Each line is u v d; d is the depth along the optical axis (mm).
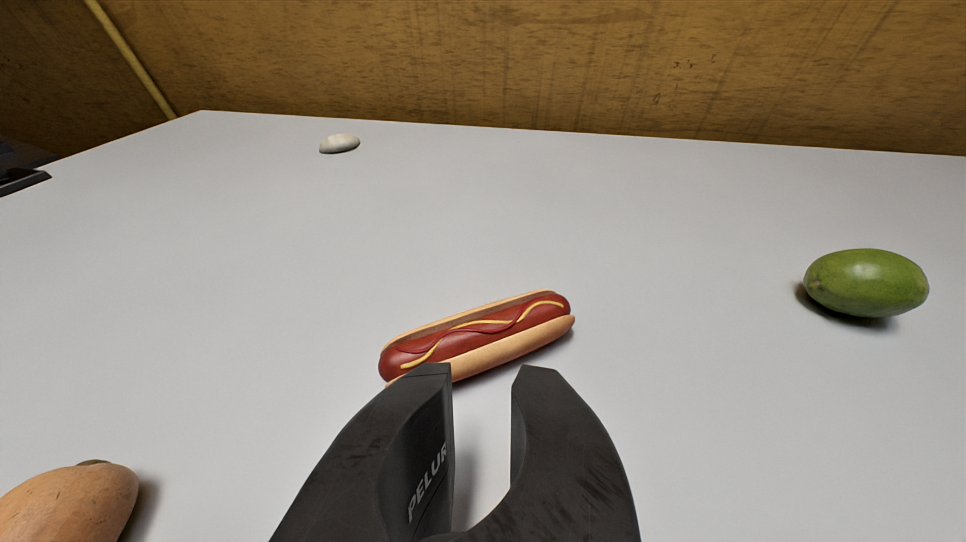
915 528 152
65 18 674
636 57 524
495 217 358
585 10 495
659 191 402
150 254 312
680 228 341
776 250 312
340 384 209
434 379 111
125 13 641
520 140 535
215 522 156
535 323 215
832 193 396
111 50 706
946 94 479
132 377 214
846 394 202
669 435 185
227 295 270
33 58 761
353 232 338
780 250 312
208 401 201
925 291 212
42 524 124
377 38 582
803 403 198
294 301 265
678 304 260
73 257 309
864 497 162
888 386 206
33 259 307
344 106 689
